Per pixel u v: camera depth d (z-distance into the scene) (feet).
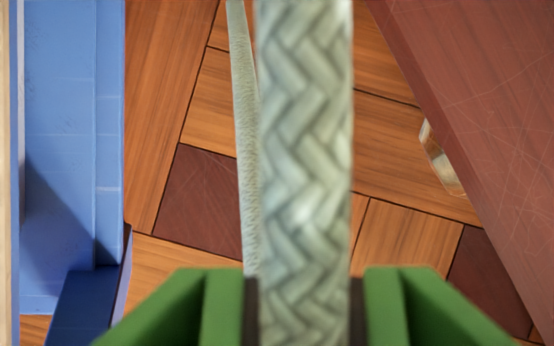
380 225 4.131
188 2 3.990
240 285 0.336
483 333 0.317
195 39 4.010
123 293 3.700
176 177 4.085
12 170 1.664
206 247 4.127
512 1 1.503
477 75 1.517
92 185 3.576
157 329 0.324
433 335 0.331
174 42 4.010
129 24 3.996
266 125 0.295
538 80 1.520
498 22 1.507
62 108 3.536
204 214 4.108
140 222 4.107
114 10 3.534
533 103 1.525
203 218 4.110
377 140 4.083
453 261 4.160
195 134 4.062
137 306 0.328
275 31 0.290
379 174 4.102
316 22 0.289
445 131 1.534
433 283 0.335
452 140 1.535
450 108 1.523
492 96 1.522
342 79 0.293
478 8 1.503
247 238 0.734
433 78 1.516
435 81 1.517
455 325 0.322
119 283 3.548
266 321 0.316
